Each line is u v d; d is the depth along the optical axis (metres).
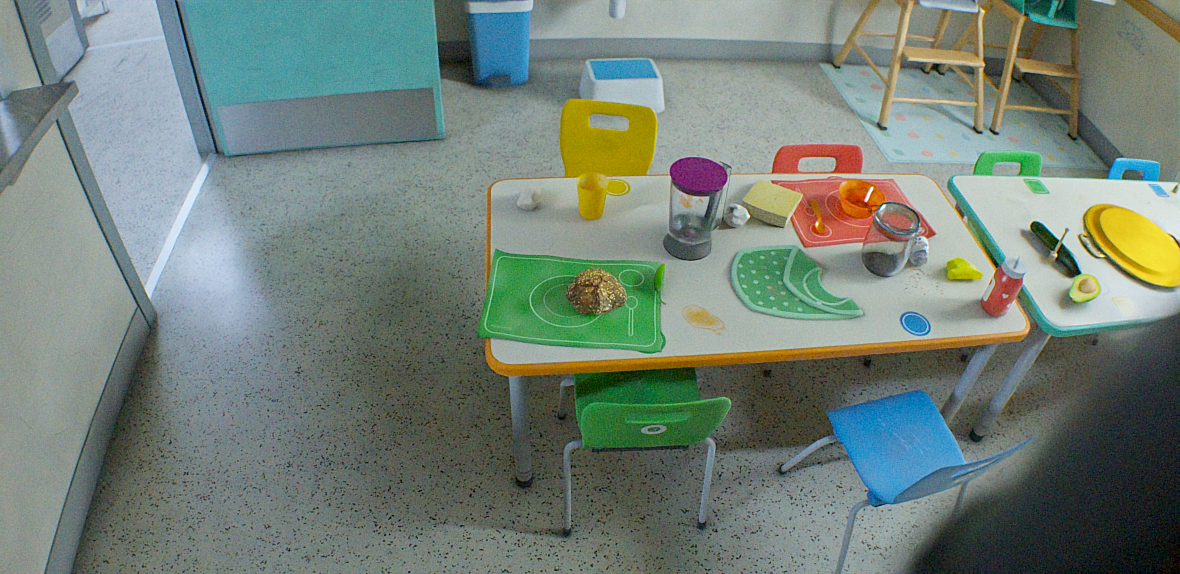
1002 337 1.427
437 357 1.990
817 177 1.812
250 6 2.266
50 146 1.479
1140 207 1.824
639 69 2.956
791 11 3.233
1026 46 3.410
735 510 1.675
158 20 3.740
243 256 2.262
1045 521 0.060
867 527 1.638
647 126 2.017
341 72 2.502
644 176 1.780
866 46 3.381
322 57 2.449
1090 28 2.940
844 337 1.411
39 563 1.303
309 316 2.082
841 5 3.222
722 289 1.500
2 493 1.212
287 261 2.251
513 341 1.378
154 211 2.425
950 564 0.080
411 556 1.560
